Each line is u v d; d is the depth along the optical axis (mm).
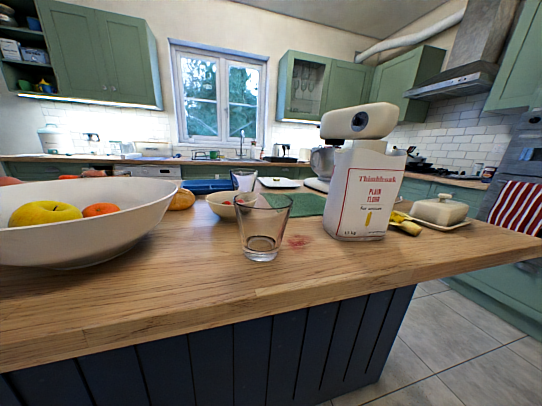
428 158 2102
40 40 1616
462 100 1799
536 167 1051
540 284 1072
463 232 449
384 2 1932
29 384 398
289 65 2084
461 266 342
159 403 527
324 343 655
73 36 1568
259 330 540
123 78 1743
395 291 663
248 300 227
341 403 802
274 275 267
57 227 182
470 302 1392
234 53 2252
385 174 336
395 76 2119
